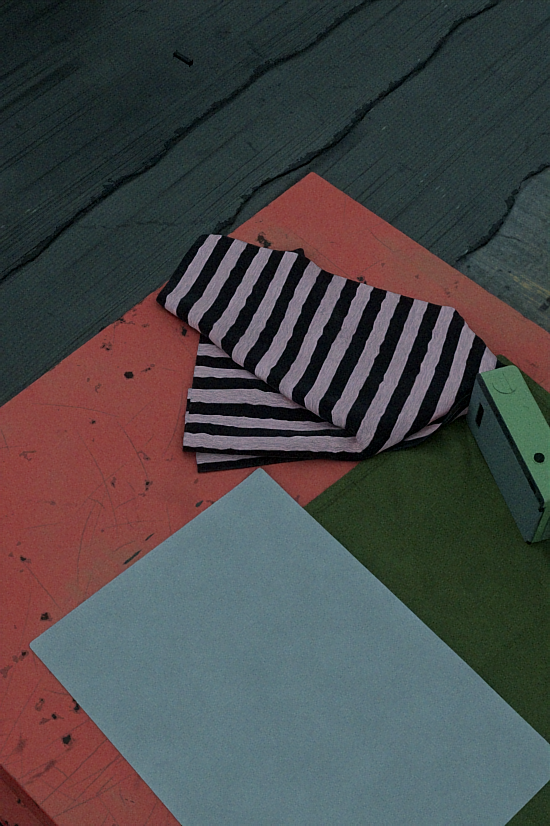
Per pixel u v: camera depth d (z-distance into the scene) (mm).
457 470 933
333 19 2179
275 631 858
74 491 919
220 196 1942
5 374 1745
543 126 2046
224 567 884
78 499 915
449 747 813
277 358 982
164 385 974
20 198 1929
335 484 924
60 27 2160
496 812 790
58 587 875
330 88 2084
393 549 895
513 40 2165
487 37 2168
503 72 2118
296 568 885
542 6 2217
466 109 2066
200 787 797
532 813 791
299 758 808
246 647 851
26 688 833
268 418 953
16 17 2175
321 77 2099
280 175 1974
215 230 1902
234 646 851
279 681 837
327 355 978
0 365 1754
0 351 1767
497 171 1986
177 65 2106
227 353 983
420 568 887
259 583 878
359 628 860
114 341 997
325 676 840
